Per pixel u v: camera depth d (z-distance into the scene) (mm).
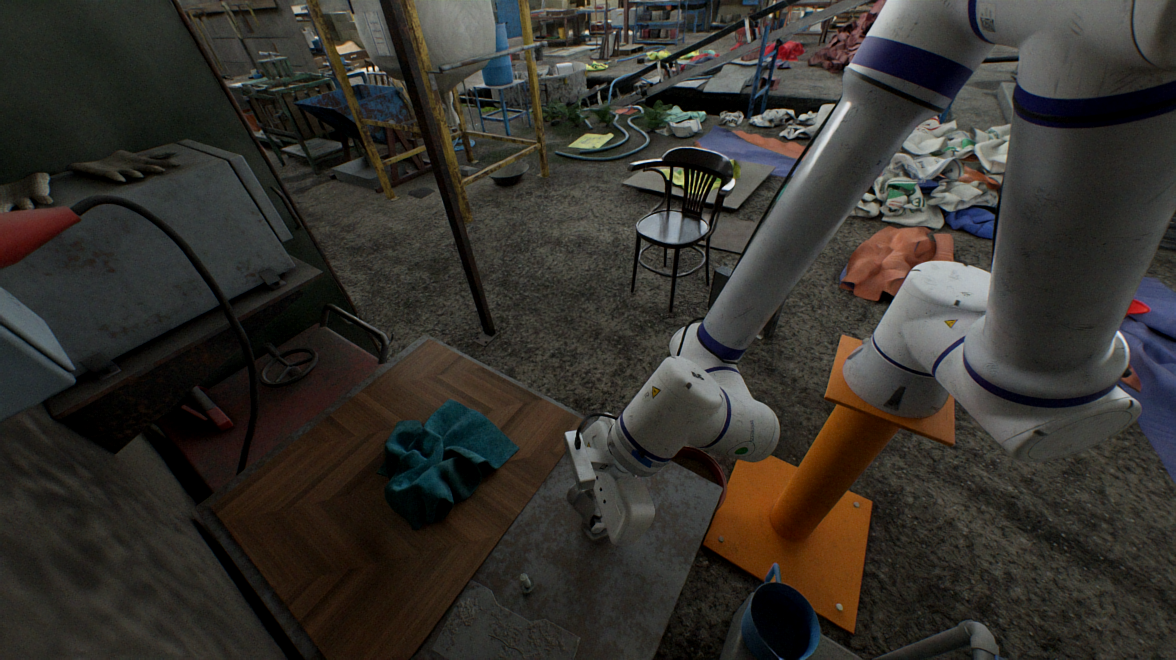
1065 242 382
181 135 1004
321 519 769
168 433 1051
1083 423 544
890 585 1297
